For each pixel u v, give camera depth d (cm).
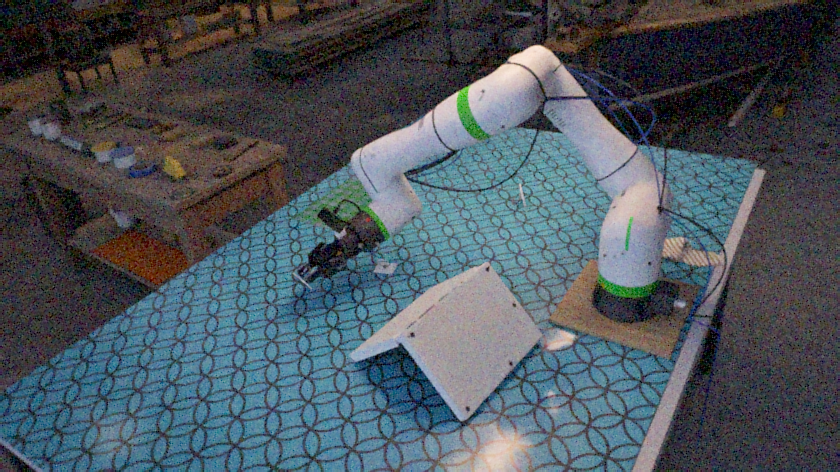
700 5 352.6
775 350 256.2
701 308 146.2
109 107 353.0
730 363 252.5
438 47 694.7
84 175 278.0
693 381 246.3
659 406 122.9
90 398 139.9
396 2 769.5
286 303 163.2
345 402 131.4
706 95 454.9
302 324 155.1
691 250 165.2
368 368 139.5
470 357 128.8
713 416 231.0
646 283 137.5
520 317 139.8
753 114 458.3
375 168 155.2
